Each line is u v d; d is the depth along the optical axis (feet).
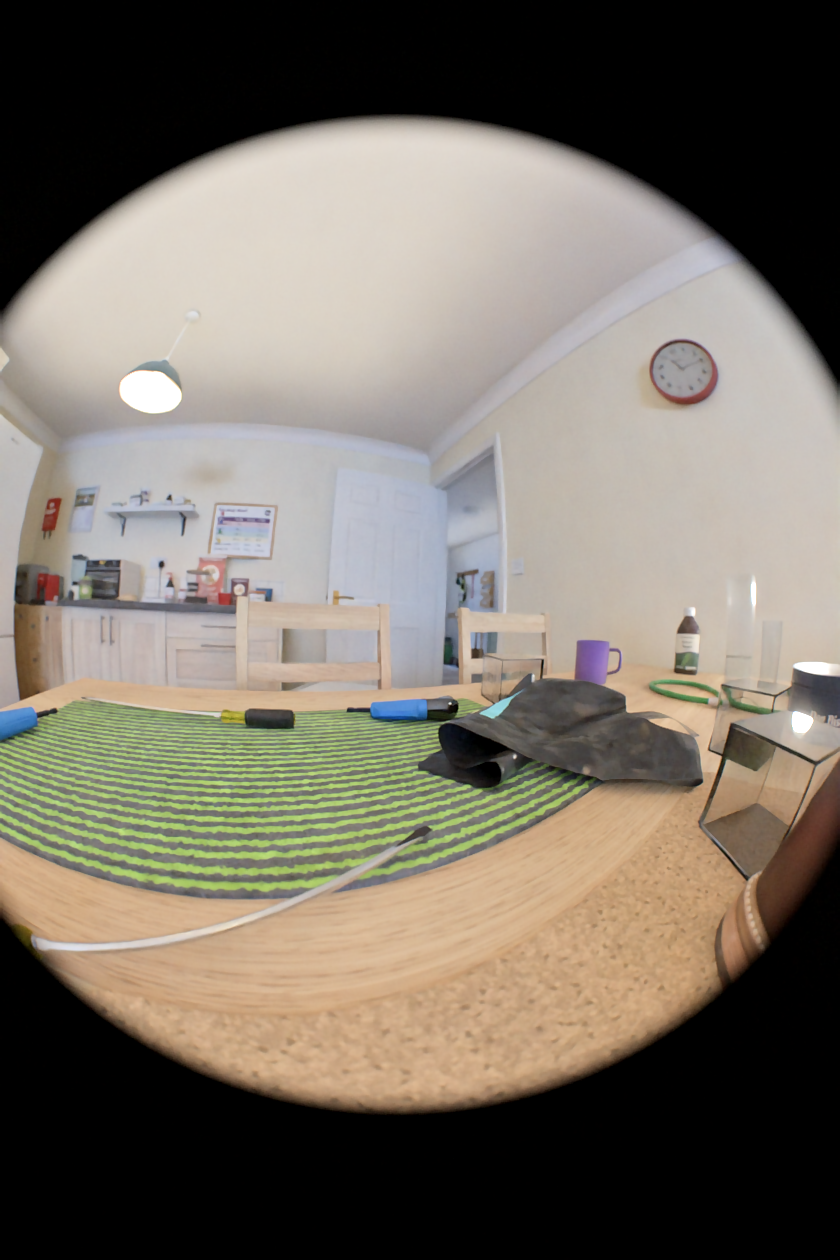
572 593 3.832
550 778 0.686
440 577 8.055
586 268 1.559
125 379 2.053
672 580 2.387
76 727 0.588
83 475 4.610
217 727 0.932
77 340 1.515
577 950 0.174
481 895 0.334
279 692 1.565
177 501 5.551
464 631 3.130
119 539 5.284
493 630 3.272
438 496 8.044
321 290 2.605
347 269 2.247
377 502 7.273
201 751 0.729
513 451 4.904
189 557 6.055
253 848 0.399
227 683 4.780
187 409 4.965
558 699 1.042
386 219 1.390
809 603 0.816
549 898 0.297
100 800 0.352
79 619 3.618
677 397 1.774
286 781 0.665
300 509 7.017
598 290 1.859
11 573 2.319
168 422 5.232
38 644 3.440
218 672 4.744
